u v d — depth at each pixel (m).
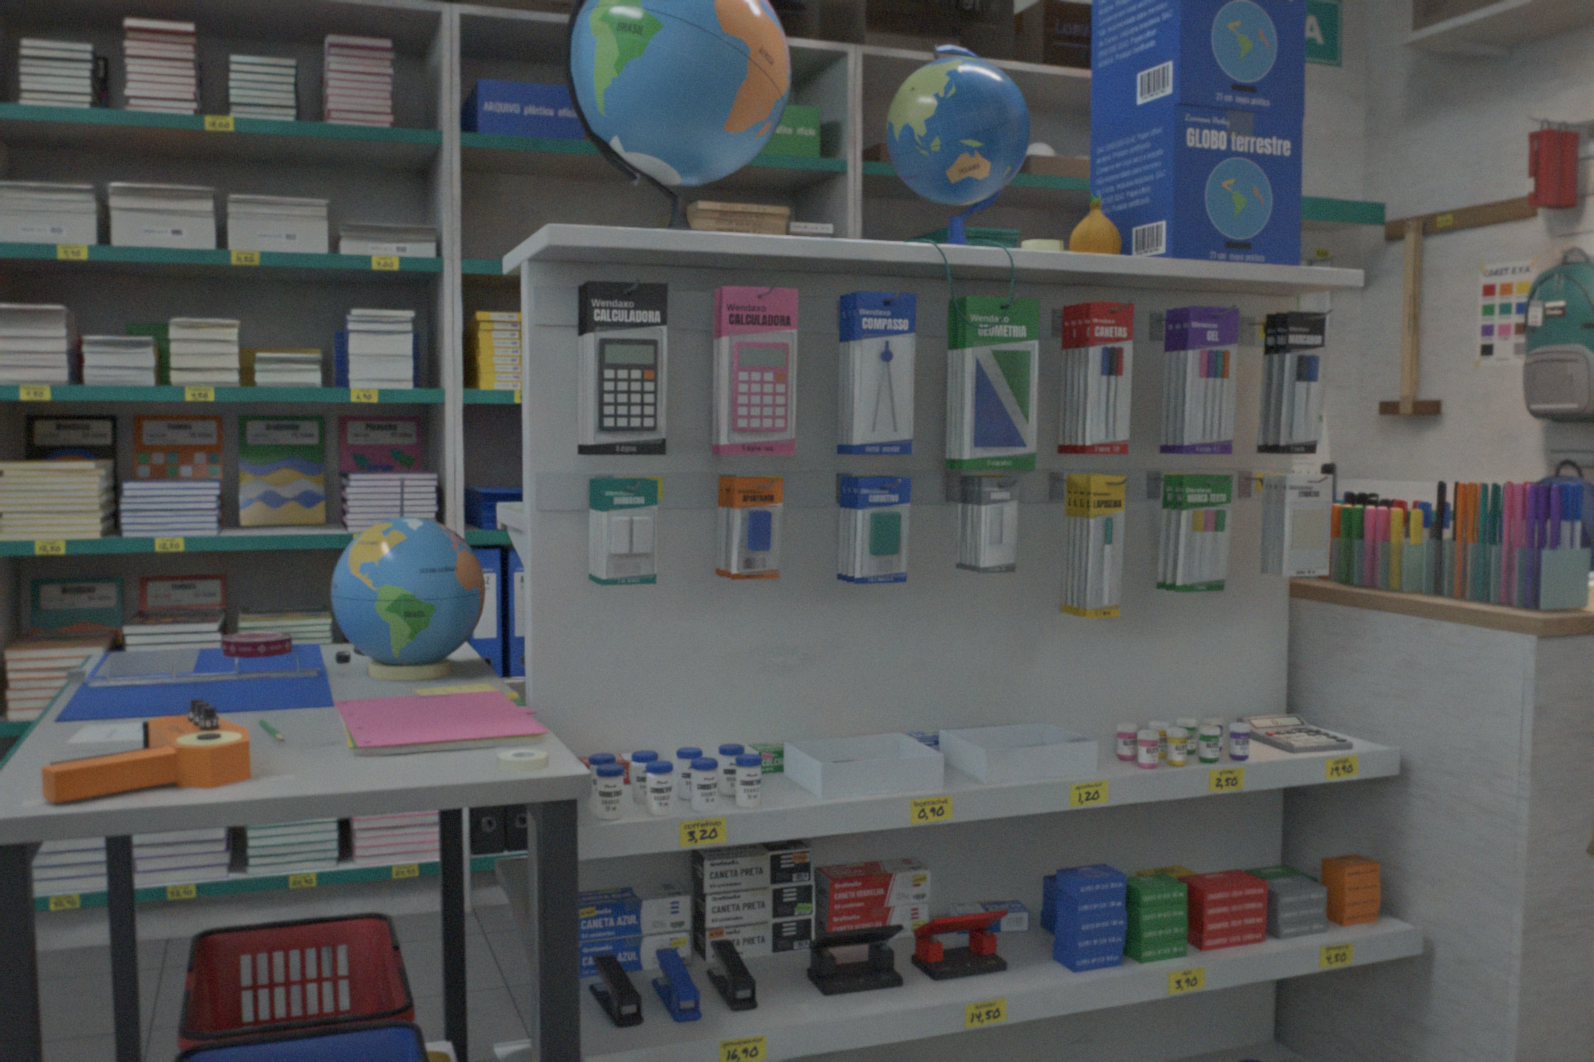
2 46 3.234
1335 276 2.109
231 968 2.186
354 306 3.595
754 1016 1.739
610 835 1.667
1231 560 2.257
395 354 3.285
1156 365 2.184
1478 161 4.229
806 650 2.014
